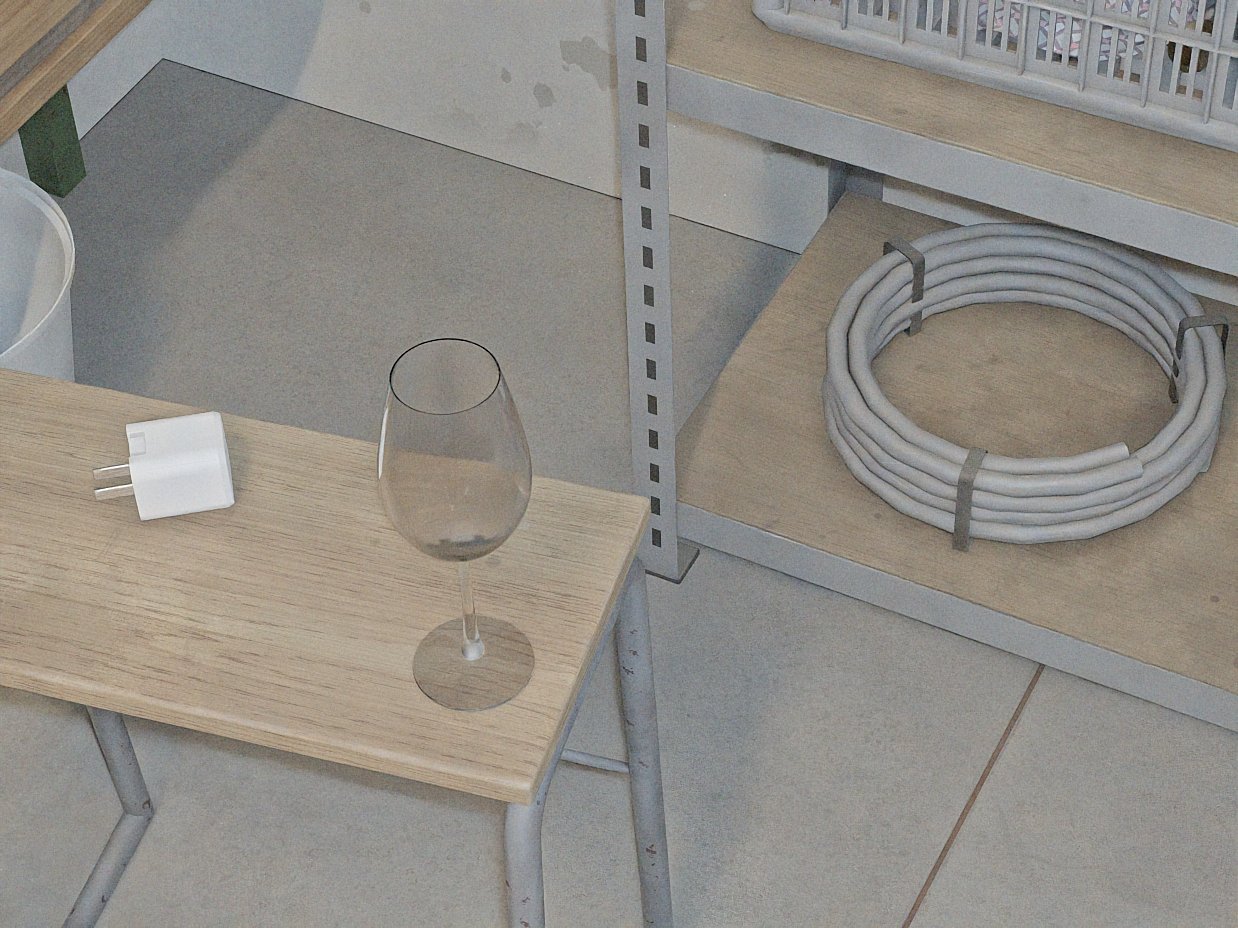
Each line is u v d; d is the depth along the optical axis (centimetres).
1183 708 207.0
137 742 216.1
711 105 188.7
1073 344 230.4
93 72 268.8
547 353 246.4
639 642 170.7
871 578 214.1
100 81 270.4
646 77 189.5
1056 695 216.5
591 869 206.0
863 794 210.2
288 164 266.6
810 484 219.8
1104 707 215.5
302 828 209.6
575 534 161.9
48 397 171.7
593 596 158.4
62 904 205.4
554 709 152.5
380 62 264.5
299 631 157.2
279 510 164.1
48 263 225.4
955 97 184.3
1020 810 208.7
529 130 261.0
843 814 208.9
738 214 255.3
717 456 222.4
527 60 254.9
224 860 207.7
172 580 160.4
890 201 245.2
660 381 210.0
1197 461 215.9
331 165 266.3
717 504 218.6
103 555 162.0
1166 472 211.0
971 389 226.9
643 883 193.3
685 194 256.8
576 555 160.7
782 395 227.2
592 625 156.9
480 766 149.9
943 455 210.8
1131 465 208.4
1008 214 239.6
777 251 255.2
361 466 166.5
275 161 267.0
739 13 191.7
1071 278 229.4
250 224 260.4
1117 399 225.6
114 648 156.8
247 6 268.2
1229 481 218.6
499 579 159.6
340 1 261.5
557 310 250.4
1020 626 209.5
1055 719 214.8
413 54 261.6
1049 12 186.5
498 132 263.2
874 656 220.0
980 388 227.0
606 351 246.3
